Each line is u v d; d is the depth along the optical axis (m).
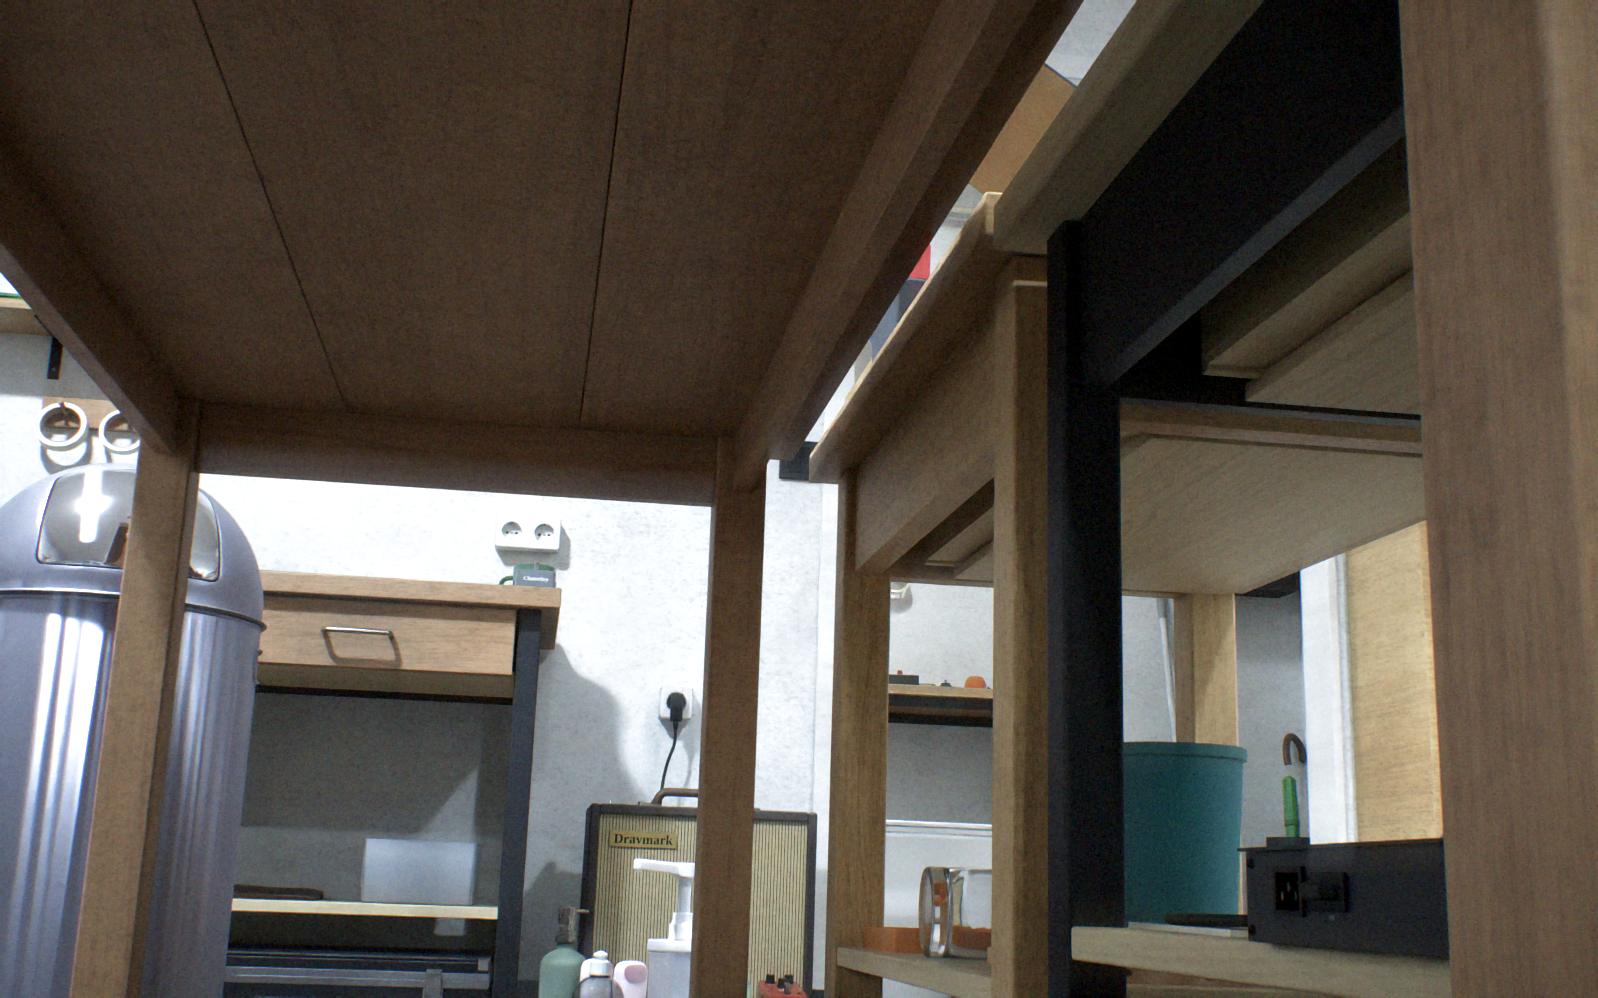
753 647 1.862
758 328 1.544
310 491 3.470
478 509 3.512
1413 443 1.304
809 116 1.119
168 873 1.914
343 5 0.998
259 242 1.378
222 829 1.997
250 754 3.339
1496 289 0.338
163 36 1.043
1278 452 1.344
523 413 1.852
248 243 1.381
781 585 3.568
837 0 0.972
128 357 1.597
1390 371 1.069
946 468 1.496
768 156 1.182
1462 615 0.342
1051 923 1.074
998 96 1.082
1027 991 1.154
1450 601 0.347
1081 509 1.109
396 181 1.247
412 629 2.902
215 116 1.151
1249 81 0.880
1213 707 1.934
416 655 2.893
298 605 2.884
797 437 1.909
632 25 1.009
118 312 1.550
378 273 1.439
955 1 0.930
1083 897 1.053
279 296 1.505
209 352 1.675
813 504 3.617
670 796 3.438
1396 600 3.513
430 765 3.383
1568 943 0.300
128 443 3.439
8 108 1.150
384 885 2.985
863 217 1.174
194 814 1.951
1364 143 0.753
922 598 5.696
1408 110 0.378
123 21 1.026
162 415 1.751
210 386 1.792
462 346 1.627
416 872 2.996
